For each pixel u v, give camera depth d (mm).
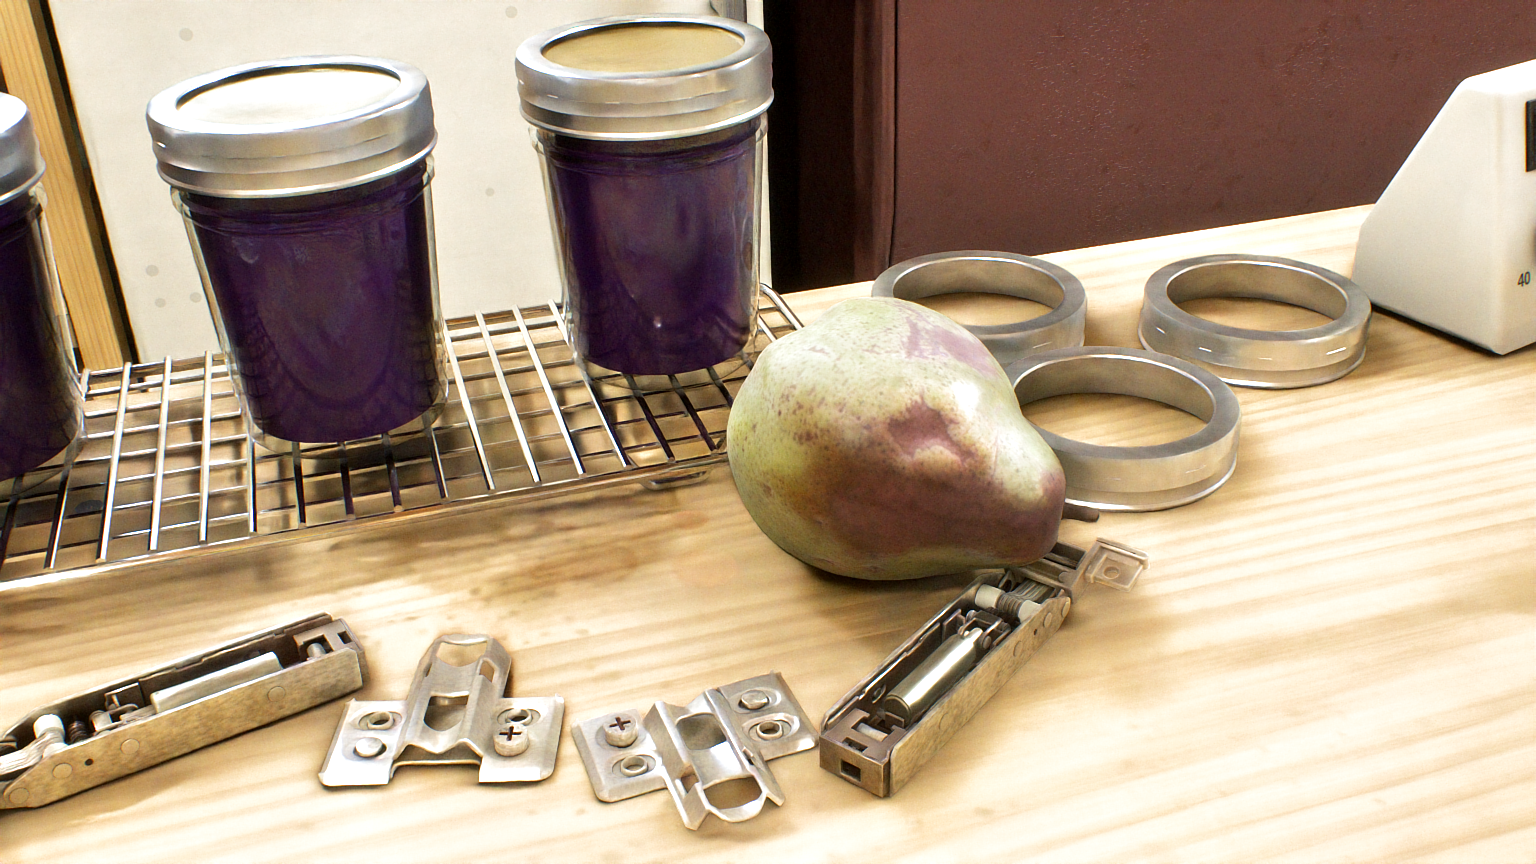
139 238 1321
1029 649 364
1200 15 1449
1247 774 330
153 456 471
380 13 1293
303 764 343
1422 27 1528
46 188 1483
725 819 315
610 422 443
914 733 326
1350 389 483
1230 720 345
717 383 462
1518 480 432
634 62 426
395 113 388
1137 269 572
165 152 385
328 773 335
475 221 1402
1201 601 386
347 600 399
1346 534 410
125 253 1323
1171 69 1466
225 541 396
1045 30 1409
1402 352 504
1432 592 386
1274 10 1469
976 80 1412
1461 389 480
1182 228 1578
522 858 315
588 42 445
